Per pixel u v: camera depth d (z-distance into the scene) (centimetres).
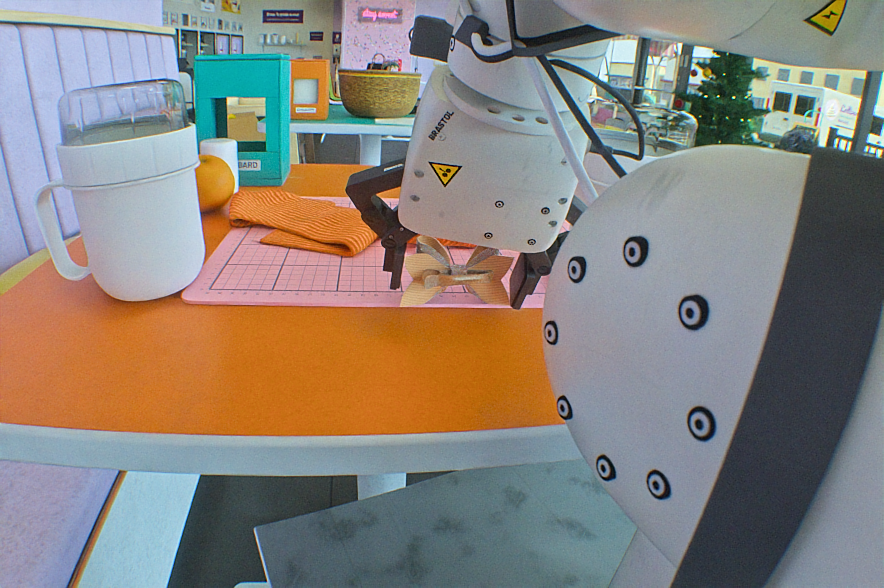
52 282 35.5
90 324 30.4
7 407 21.6
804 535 5.7
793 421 5.4
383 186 29.9
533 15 18.6
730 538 6.1
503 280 42.2
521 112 23.3
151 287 32.6
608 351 9.8
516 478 41.5
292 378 27.8
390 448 24.2
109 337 29.3
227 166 53.7
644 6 11.2
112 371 26.1
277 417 24.5
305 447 23.4
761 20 12.0
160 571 71.1
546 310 12.7
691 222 8.3
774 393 5.6
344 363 29.7
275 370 28.3
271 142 64.8
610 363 9.8
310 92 141.8
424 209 29.0
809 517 5.6
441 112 24.2
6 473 48.0
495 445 25.3
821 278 5.4
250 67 60.1
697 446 7.7
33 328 28.9
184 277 34.5
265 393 26.2
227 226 50.8
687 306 7.9
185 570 84.8
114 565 55.9
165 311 33.2
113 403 23.6
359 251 44.7
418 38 30.2
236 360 28.8
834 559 5.2
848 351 5.1
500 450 25.5
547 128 22.9
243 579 85.6
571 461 43.8
